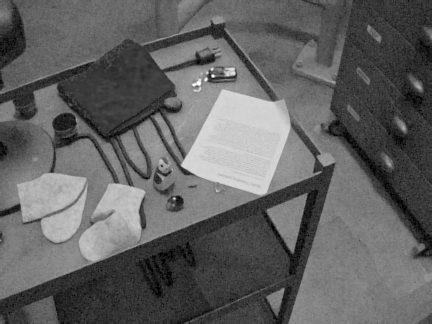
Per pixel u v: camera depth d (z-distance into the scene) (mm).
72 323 1056
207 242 1191
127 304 1091
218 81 984
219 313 1085
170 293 1111
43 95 955
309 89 2217
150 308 1088
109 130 873
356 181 1931
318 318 1604
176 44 1051
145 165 861
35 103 907
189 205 817
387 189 1915
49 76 954
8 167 805
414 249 1706
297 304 1631
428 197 1588
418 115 1494
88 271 731
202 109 942
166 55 1031
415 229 1814
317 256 1737
